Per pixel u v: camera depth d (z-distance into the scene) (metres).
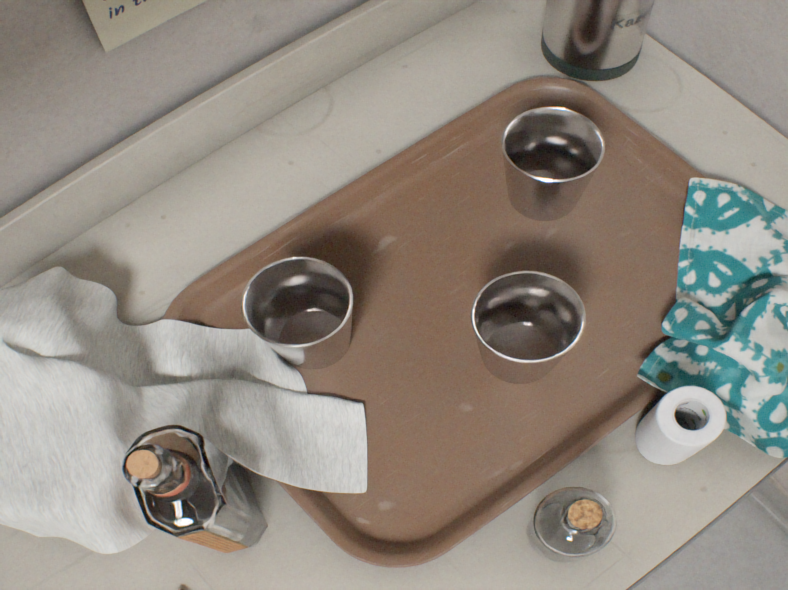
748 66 0.776
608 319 0.665
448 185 0.718
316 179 0.730
